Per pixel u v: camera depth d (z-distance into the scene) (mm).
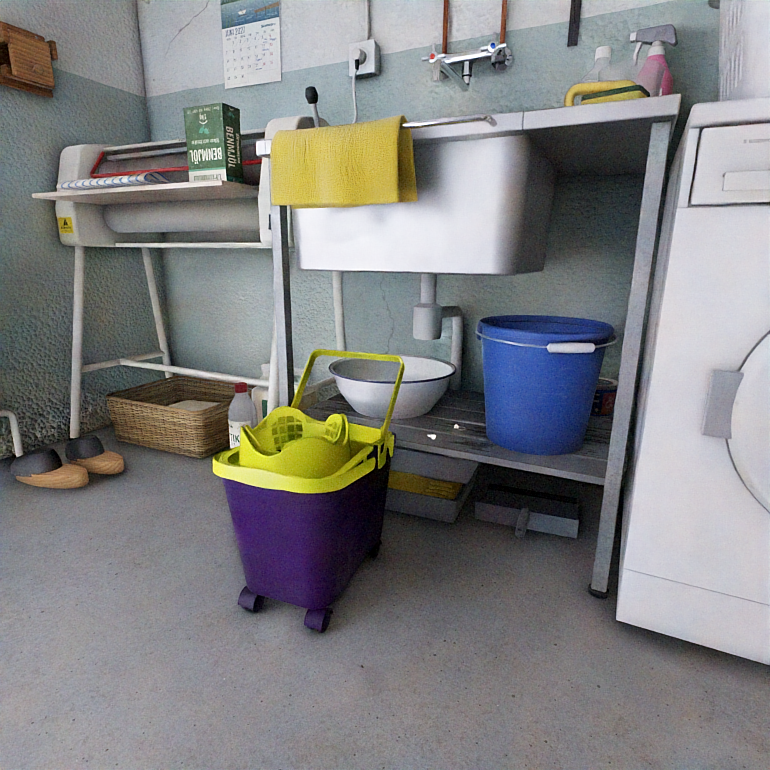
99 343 1832
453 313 1399
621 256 1296
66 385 1740
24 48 1445
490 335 1029
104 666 798
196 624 890
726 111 654
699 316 719
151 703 733
